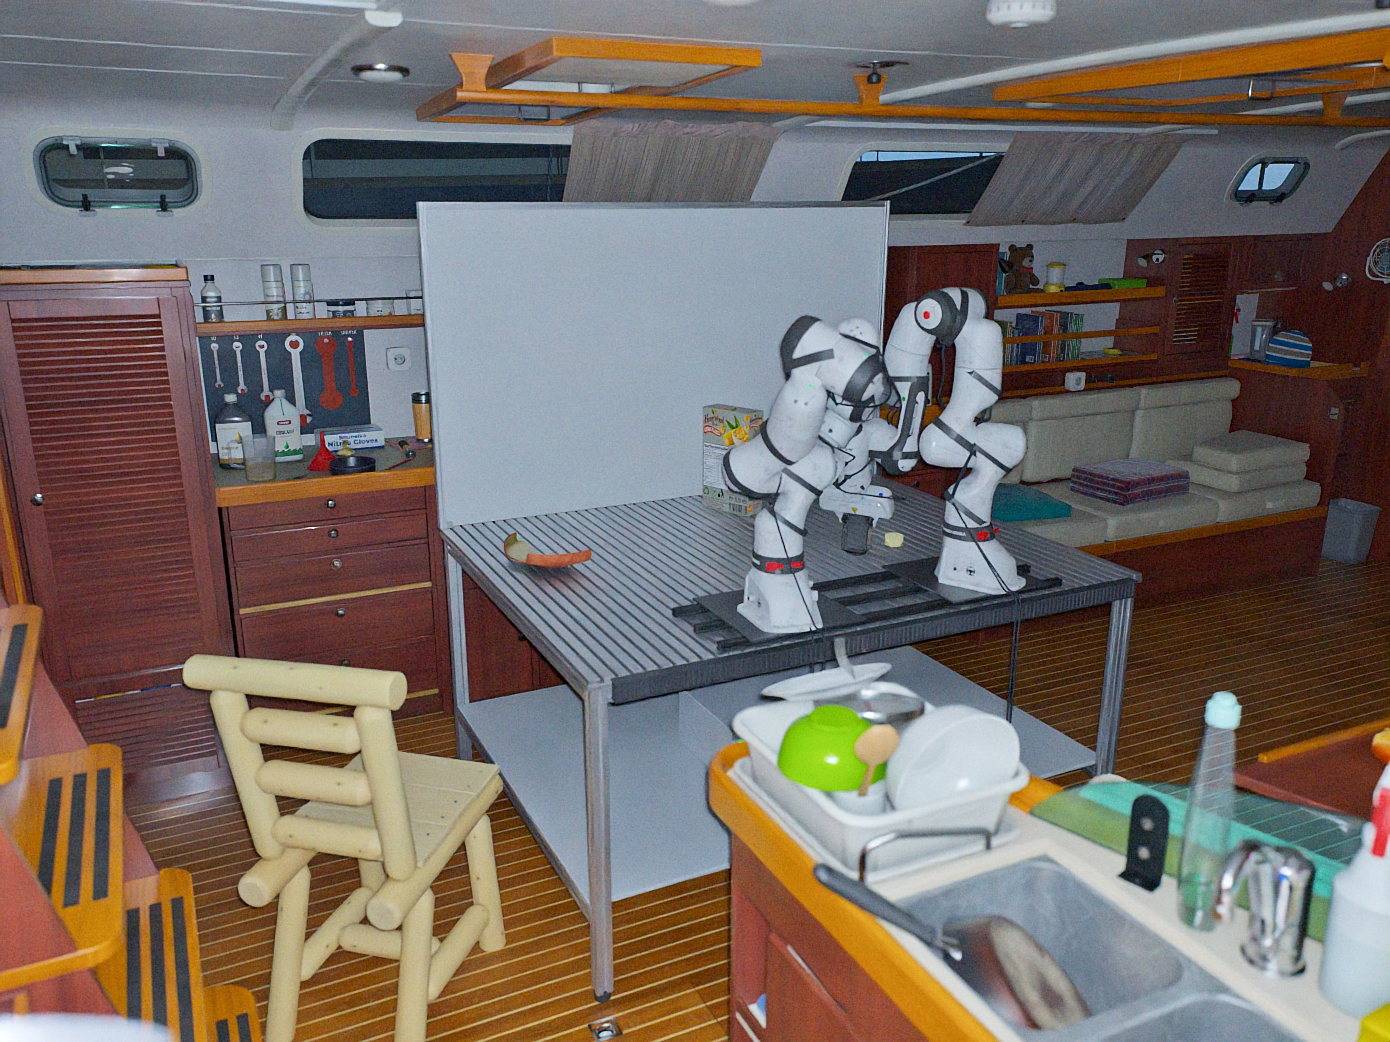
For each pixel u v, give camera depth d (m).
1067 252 5.349
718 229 3.499
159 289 3.032
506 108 3.172
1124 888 1.436
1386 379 5.431
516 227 3.220
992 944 1.350
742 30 2.149
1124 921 1.410
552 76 2.541
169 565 3.205
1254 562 5.110
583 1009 2.524
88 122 3.064
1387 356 5.260
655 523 3.399
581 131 3.520
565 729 3.307
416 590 3.761
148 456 3.114
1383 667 4.342
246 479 3.572
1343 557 5.530
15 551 2.801
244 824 3.253
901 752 1.422
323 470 3.675
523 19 2.017
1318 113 4.183
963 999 1.239
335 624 3.671
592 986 2.558
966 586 2.770
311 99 3.057
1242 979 1.285
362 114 3.287
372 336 4.057
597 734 2.361
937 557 3.001
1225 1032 1.274
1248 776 2.077
